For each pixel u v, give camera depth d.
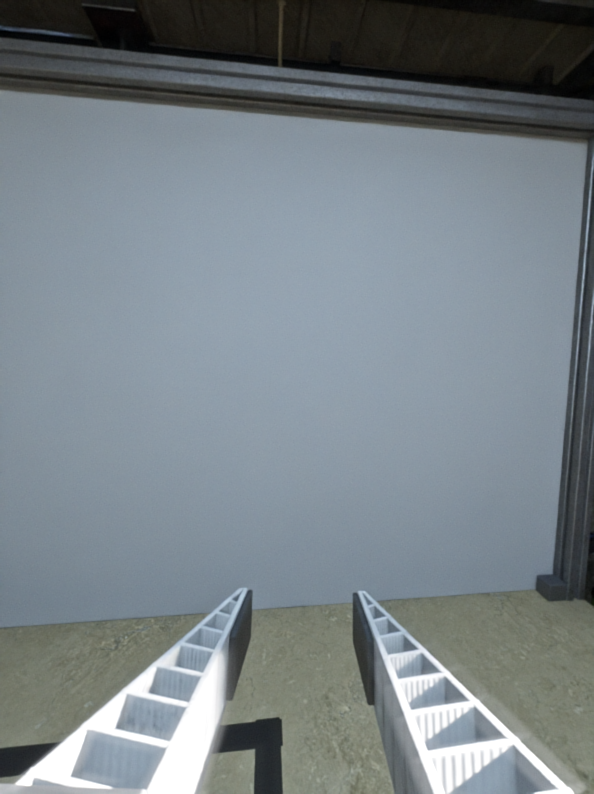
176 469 0.626
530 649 0.581
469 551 0.709
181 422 0.619
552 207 0.659
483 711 0.069
